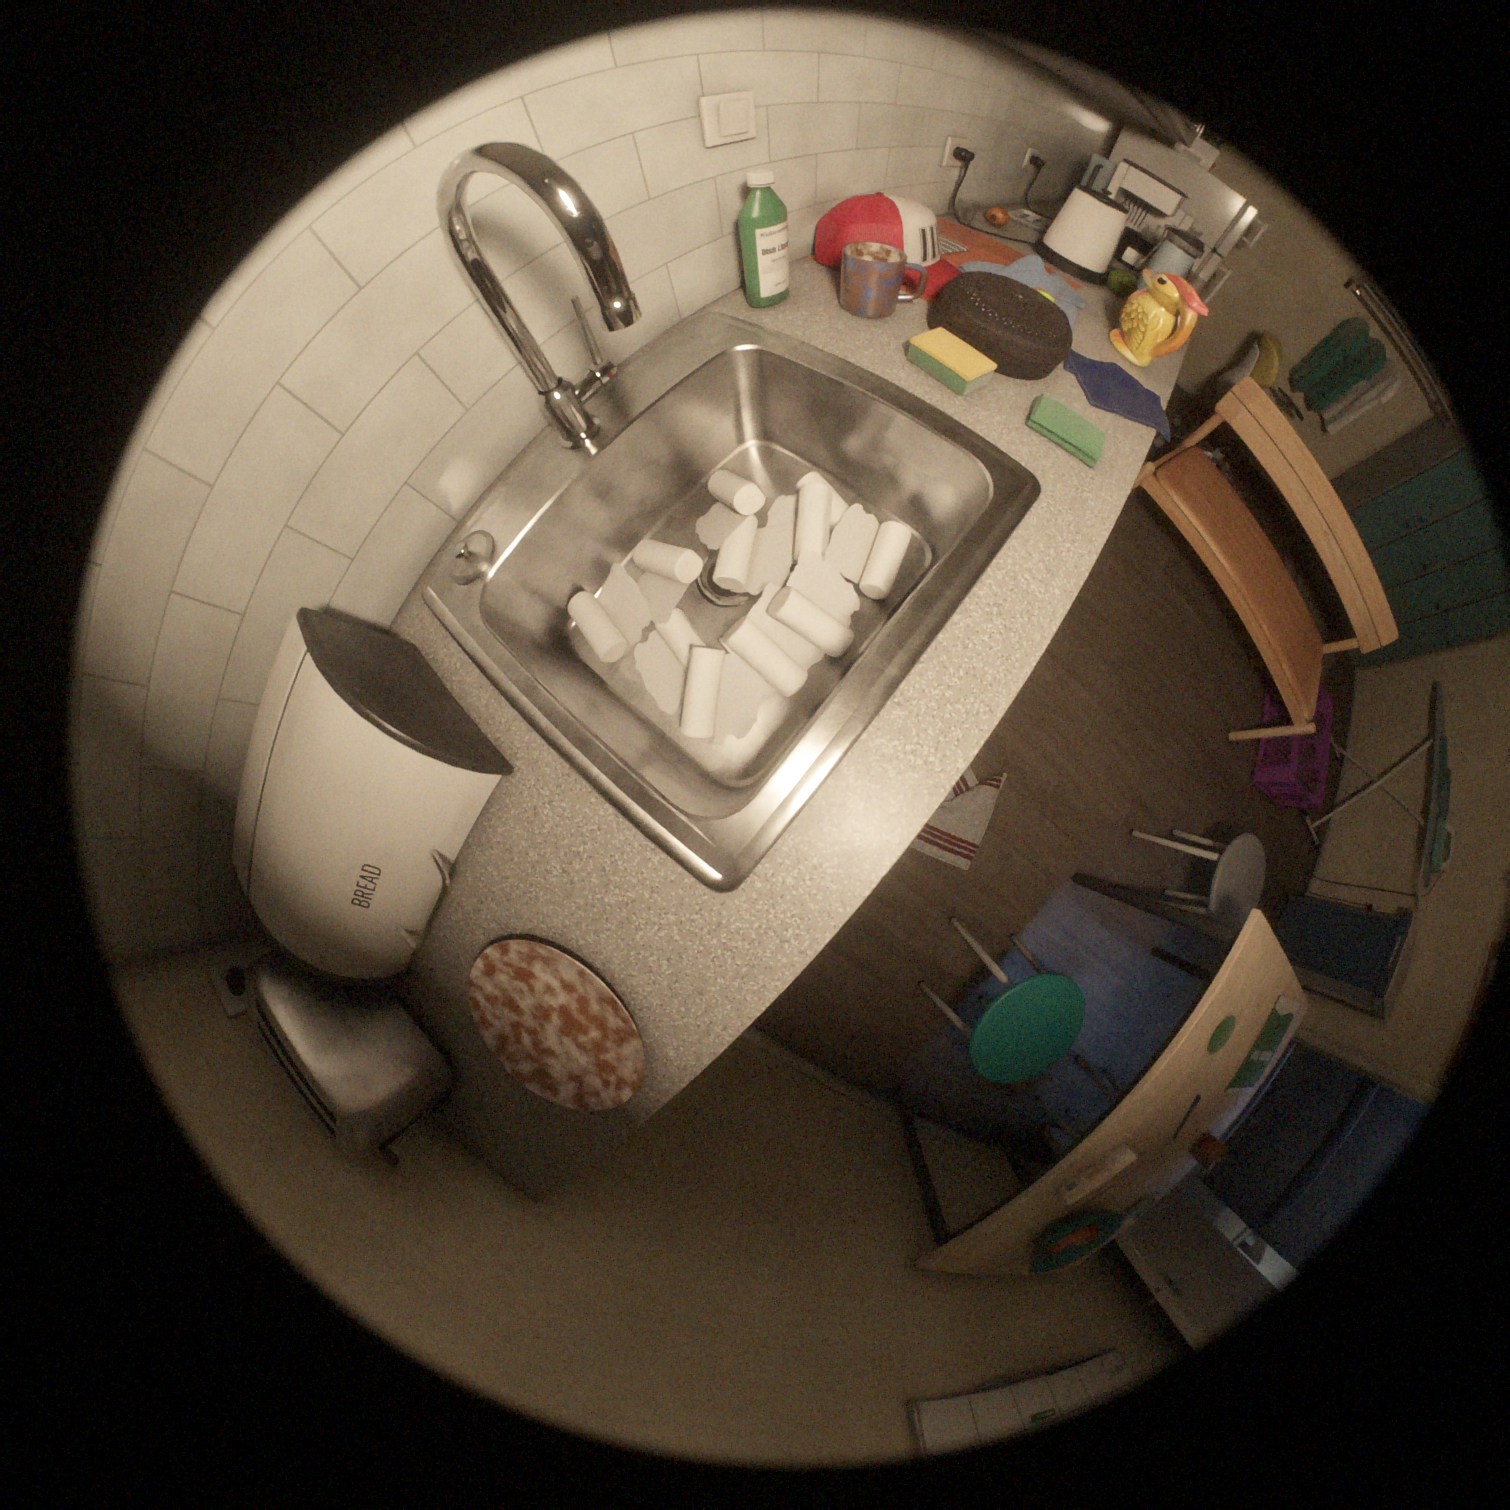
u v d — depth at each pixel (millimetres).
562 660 475
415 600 364
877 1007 1202
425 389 214
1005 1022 765
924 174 299
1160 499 927
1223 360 1004
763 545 527
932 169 288
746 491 449
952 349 347
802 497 474
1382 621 492
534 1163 313
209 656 131
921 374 381
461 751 292
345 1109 146
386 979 292
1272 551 846
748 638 447
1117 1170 404
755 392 460
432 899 327
